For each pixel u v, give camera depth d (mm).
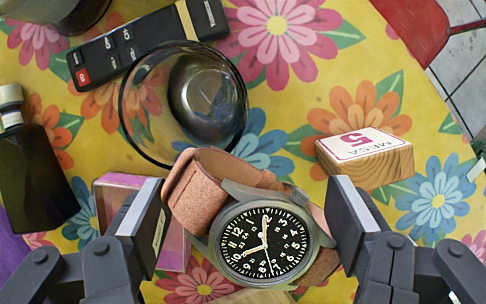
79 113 279
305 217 86
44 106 275
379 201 311
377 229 77
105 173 299
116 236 75
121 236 75
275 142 290
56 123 281
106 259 65
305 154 293
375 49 261
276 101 277
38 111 277
